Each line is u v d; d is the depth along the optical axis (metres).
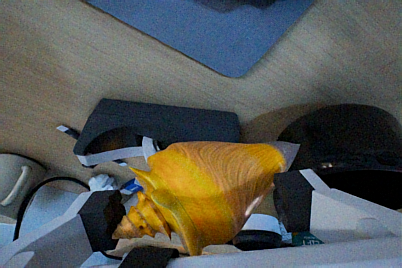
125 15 0.172
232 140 0.231
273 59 0.197
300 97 0.229
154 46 0.196
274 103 0.238
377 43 0.178
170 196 0.079
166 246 0.359
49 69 0.226
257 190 0.092
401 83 0.206
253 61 0.195
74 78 0.233
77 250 0.083
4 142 0.350
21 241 0.071
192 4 0.162
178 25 0.175
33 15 0.183
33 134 0.325
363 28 0.170
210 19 0.170
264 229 0.285
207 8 0.163
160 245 0.357
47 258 0.074
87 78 0.232
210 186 0.080
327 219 0.078
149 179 0.086
